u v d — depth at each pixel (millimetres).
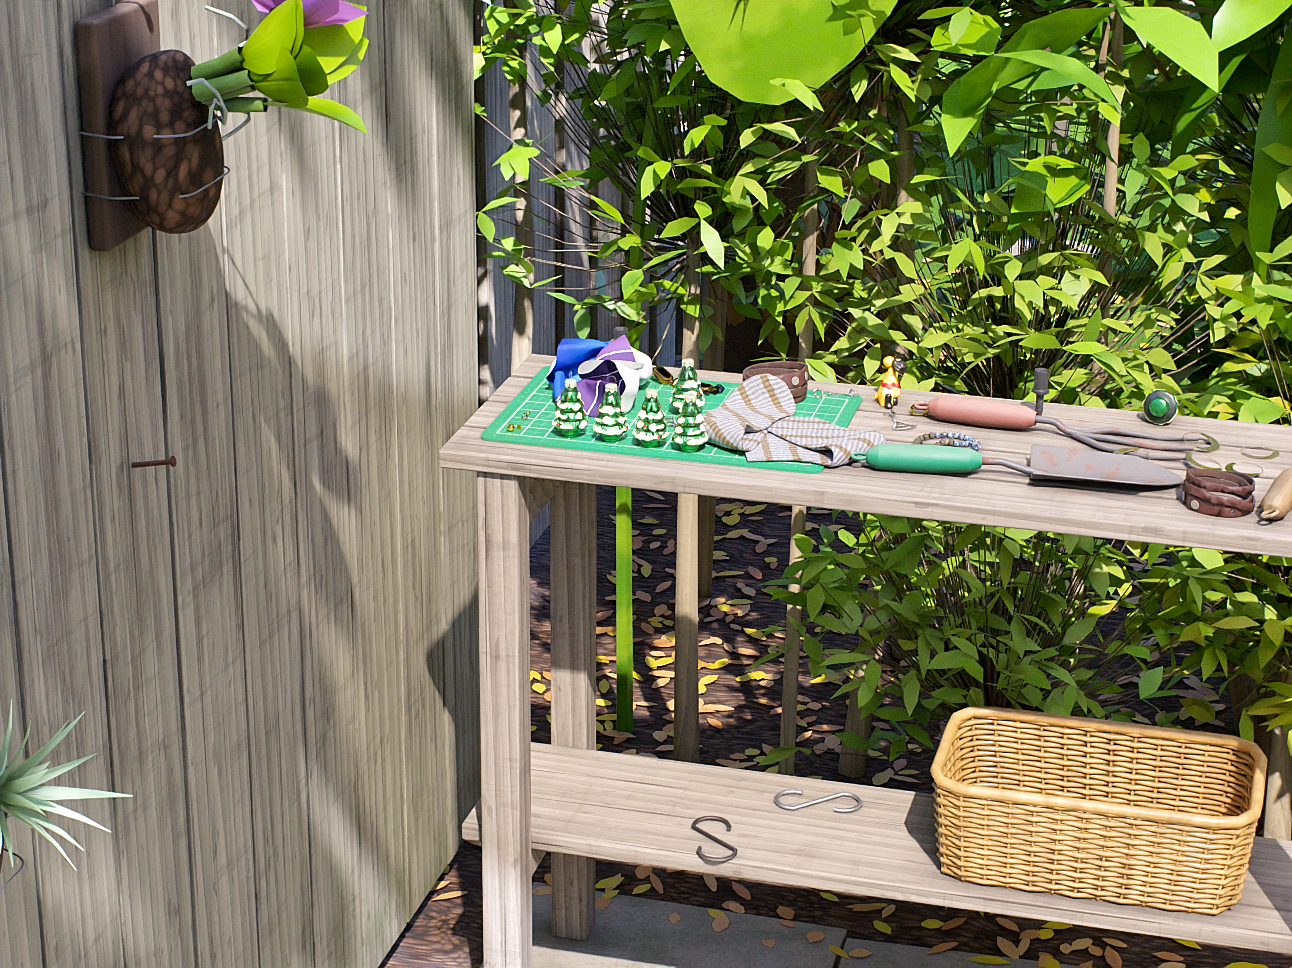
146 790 2442
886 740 3765
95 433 2263
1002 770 3007
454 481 3231
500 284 4013
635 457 2754
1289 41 3215
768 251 3278
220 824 2620
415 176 2984
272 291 2611
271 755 2736
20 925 2221
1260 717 3593
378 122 2853
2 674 2144
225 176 2472
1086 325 3096
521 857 2931
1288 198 3130
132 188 2179
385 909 3147
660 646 4036
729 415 2840
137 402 2338
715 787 3070
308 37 2200
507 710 2865
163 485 2409
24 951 2233
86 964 2354
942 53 3253
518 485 2774
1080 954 3243
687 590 3511
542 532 4372
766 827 2984
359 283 2847
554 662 3129
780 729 3794
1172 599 3272
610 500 4592
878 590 3354
